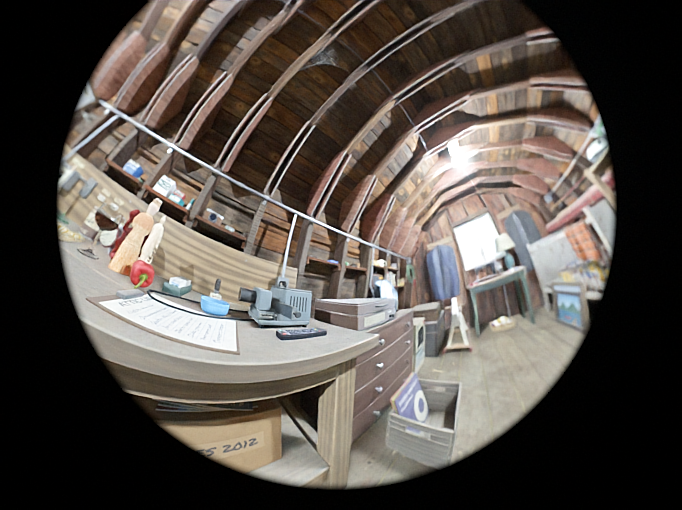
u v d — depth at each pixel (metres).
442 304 1.509
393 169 1.491
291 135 1.012
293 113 0.910
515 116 0.446
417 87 0.787
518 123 0.479
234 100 0.677
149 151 0.336
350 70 0.785
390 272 1.713
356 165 1.342
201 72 0.405
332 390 0.172
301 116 0.943
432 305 1.272
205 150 0.682
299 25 0.435
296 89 0.797
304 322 0.395
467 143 1.204
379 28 0.500
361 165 1.357
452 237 1.984
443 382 0.228
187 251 0.406
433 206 2.150
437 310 1.121
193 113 0.452
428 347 0.794
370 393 0.261
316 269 1.122
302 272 0.899
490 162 1.151
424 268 2.180
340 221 1.425
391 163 1.438
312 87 0.821
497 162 1.051
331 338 0.297
